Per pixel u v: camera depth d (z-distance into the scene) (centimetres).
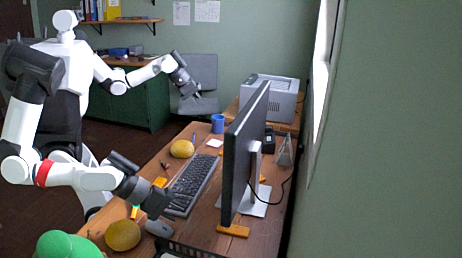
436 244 7.6
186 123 339.8
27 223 163.4
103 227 85.0
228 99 311.3
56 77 58.9
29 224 162.9
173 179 114.0
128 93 287.4
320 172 46.3
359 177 20.4
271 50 270.6
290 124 162.0
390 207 12.8
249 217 95.5
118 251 76.6
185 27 285.6
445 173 8.2
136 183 70.6
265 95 100.0
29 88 53.9
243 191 89.4
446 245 7.0
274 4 247.8
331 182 33.1
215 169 122.9
